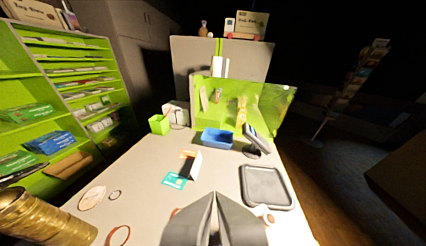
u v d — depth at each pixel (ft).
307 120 10.994
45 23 2.779
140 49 5.527
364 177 5.322
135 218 0.909
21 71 2.705
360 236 3.290
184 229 0.175
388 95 8.427
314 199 4.221
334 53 14.043
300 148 6.960
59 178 3.611
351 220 3.660
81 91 4.094
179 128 2.153
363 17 10.966
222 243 0.251
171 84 9.019
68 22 3.234
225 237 0.263
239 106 2.594
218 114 2.190
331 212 3.848
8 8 2.311
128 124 6.393
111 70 4.440
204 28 3.485
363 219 3.706
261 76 3.062
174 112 2.109
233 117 2.620
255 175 1.370
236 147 1.816
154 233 0.841
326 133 8.989
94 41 4.129
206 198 0.321
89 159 4.293
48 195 3.271
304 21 18.102
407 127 7.504
